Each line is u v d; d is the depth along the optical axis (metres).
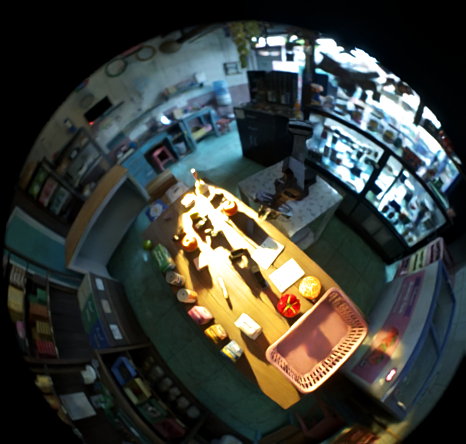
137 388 0.782
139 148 1.487
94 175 1.417
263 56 0.943
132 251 1.764
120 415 0.374
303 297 0.589
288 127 0.410
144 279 1.600
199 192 0.828
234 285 0.645
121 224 1.543
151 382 1.031
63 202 0.998
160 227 0.806
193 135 2.010
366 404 0.589
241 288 0.637
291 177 0.398
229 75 1.383
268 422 0.932
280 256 0.655
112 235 1.488
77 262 0.997
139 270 1.650
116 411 0.401
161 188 1.088
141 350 1.336
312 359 0.499
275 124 1.095
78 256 1.076
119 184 1.031
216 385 1.150
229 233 0.722
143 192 1.343
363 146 0.795
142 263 1.673
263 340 0.560
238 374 1.171
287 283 0.614
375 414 0.394
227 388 1.130
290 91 0.828
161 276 1.577
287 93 0.828
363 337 0.401
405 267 1.115
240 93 1.955
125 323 1.169
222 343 0.576
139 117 1.189
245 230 0.716
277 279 0.625
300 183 0.400
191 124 2.098
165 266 0.646
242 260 0.673
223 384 1.149
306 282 0.594
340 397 0.899
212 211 0.778
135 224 1.915
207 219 0.742
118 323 1.072
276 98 0.969
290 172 0.414
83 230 0.879
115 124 1.053
